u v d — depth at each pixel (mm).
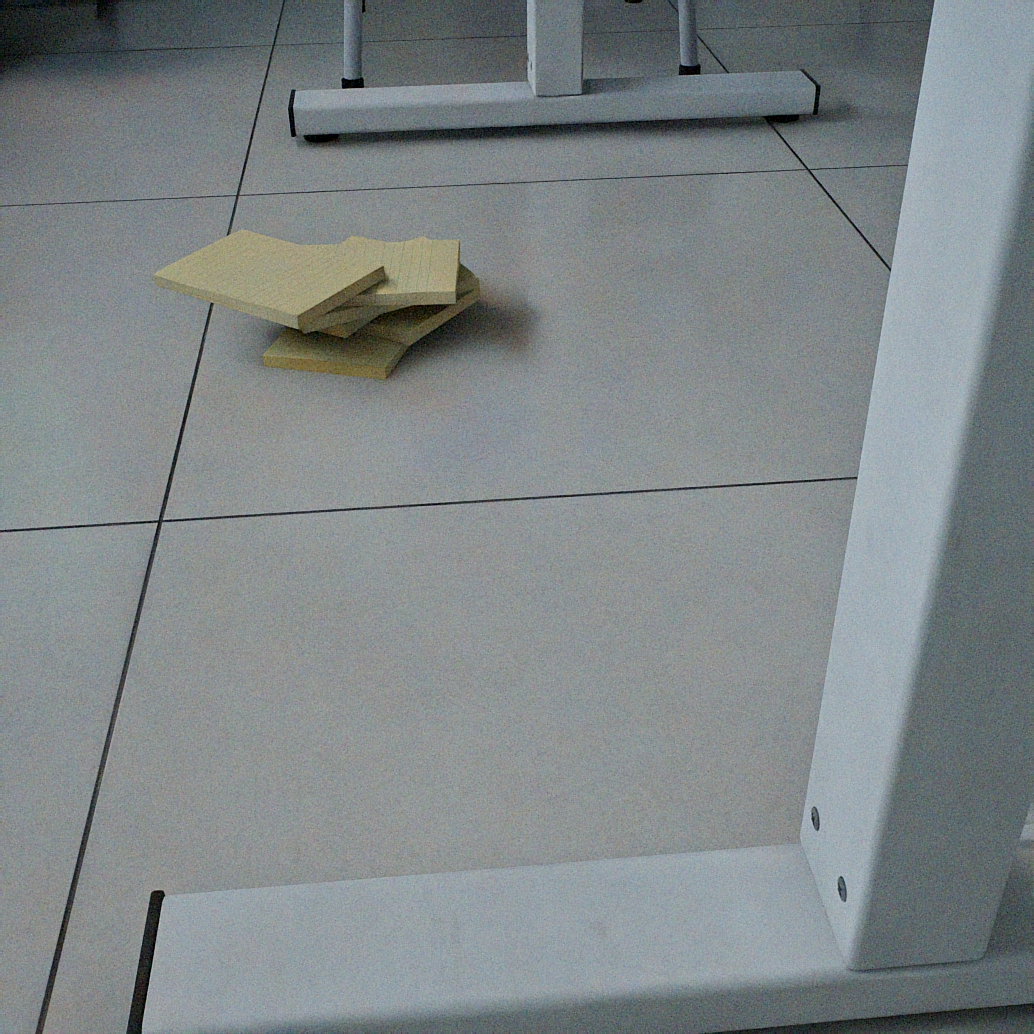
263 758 662
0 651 736
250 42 1842
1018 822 457
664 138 1467
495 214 1281
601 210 1286
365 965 505
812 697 695
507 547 813
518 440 921
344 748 668
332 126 1448
